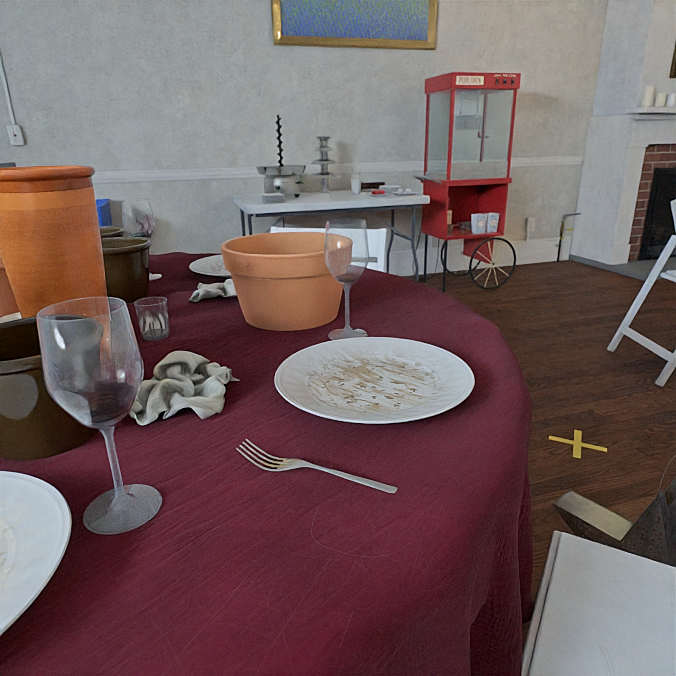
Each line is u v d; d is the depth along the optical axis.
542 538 1.480
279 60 3.573
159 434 0.613
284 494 0.503
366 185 3.791
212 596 0.388
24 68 3.165
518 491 0.542
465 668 0.441
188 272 1.395
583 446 1.915
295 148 3.798
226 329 0.957
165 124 3.494
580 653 0.676
